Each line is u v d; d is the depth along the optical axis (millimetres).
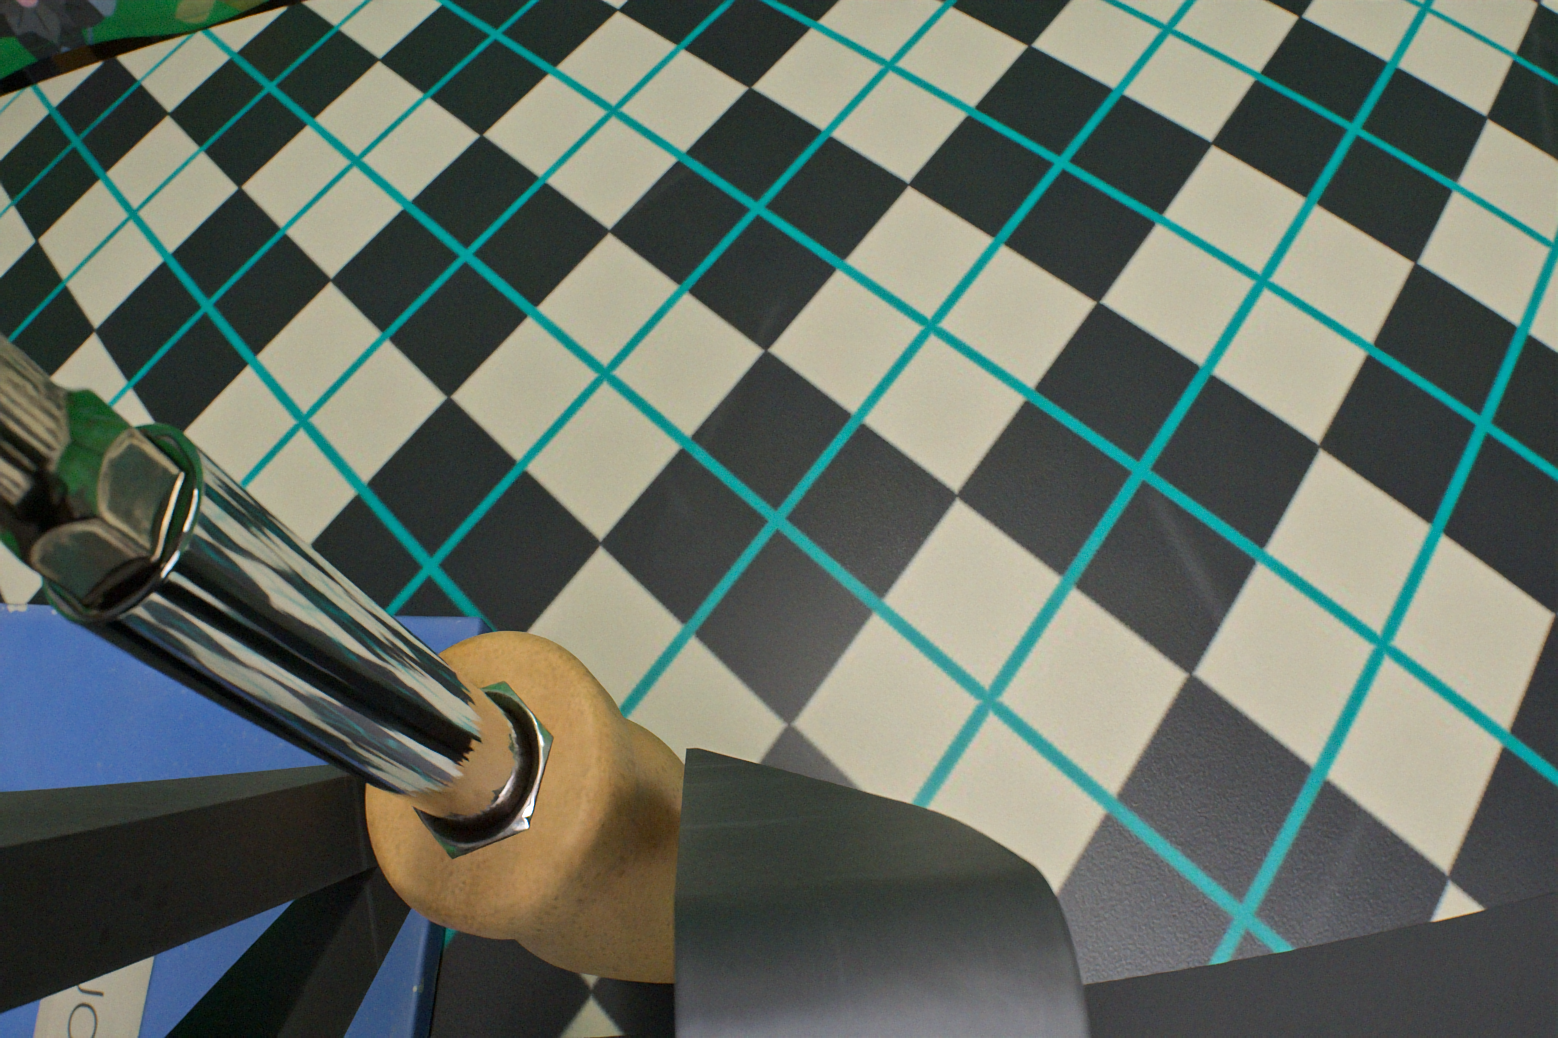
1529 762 174
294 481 237
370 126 292
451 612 216
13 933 52
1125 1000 167
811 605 207
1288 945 167
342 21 319
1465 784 175
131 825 63
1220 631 194
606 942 110
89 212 295
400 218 272
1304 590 195
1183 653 193
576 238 260
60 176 306
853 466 220
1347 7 268
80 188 301
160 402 254
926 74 272
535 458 231
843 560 210
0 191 309
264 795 79
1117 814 181
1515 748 176
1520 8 262
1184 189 244
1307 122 250
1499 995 158
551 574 217
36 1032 175
